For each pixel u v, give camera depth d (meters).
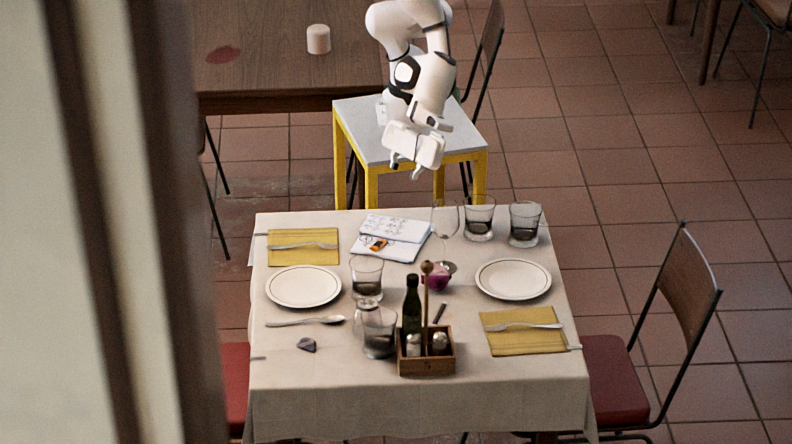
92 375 1.390
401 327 3.267
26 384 1.395
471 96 5.977
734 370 4.416
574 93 5.977
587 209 5.216
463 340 3.306
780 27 5.485
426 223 3.695
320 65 4.523
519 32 6.492
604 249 4.992
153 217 1.265
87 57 1.163
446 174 5.447
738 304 4.702
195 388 1.401
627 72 6.128
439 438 4.182
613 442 4.148
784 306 4.688
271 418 3.224
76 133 1.197
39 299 1.326
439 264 3.463
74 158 1.213
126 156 1.227
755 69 6.125
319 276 3.521
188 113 1.356
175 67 1.248
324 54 4.589
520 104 5.906
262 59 4.569
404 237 3.645
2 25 1.142
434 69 3.419
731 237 5.037
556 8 6.697
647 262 4.919
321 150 5.623
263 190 5.380
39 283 1.314
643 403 3.564
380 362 3.244
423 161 3.476
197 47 4.654
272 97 4.470
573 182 5.377
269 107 4.493
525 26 6.539
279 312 3.414
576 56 6.271
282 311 3.417
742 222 5.116
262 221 3.756
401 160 3.986
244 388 3.649
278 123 5.818
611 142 5.624
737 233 5.058
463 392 3.199
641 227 5.105
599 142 5.626
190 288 1.319
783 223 5.104
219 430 1.592
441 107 3.462
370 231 3.668
